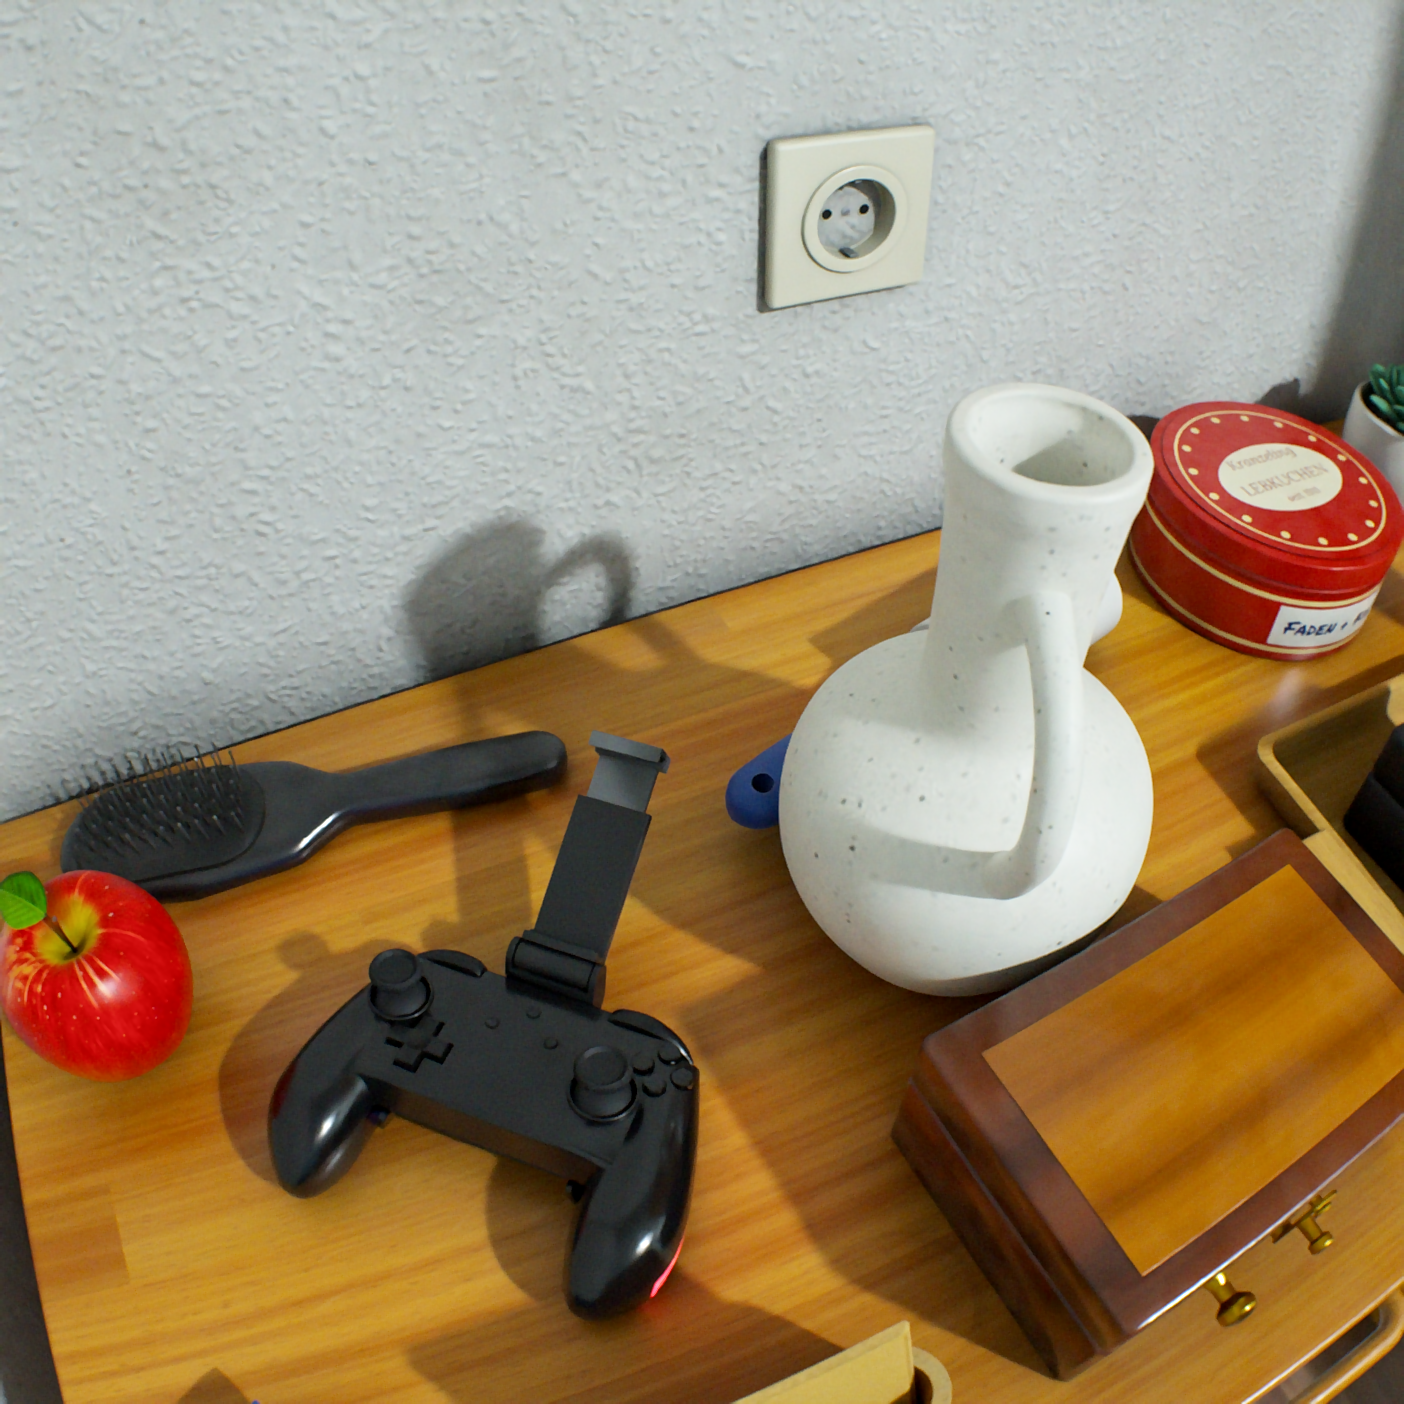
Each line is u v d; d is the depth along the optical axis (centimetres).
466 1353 33.6
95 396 39.5
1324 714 50.0
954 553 32.1
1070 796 29.5
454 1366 33.2
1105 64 47.7
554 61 38.6
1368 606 54.9
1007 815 35.5
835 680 41.1
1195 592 56.0
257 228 38.2
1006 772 35.8
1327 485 55.7
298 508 47.2
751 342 51.4
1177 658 56.1
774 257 47.8
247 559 47.7
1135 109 50.2
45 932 36.8
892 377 56.2
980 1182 33.4
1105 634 54.9
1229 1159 30.6
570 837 42.6
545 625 57.8
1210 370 65.9
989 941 36.1
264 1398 31.8
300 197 38.2
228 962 44.1
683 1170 35.3
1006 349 58.0
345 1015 38.7
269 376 42.5
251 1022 42.2
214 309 39.6
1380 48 52.7
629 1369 33.4
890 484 61.2
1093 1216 29.8
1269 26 49.1
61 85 31.0
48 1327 32.5
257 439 44.1
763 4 40.0
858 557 61.3
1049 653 29.9
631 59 39.7
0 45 28.9
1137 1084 32.6
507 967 40.6
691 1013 43.0
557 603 57.2
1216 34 48.4
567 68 39.0
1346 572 51.2
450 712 53.7
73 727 49.0
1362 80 54.0
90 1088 39.6
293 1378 32.5
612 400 50.5
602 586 57.7
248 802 47.2
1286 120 54.1
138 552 44.9
